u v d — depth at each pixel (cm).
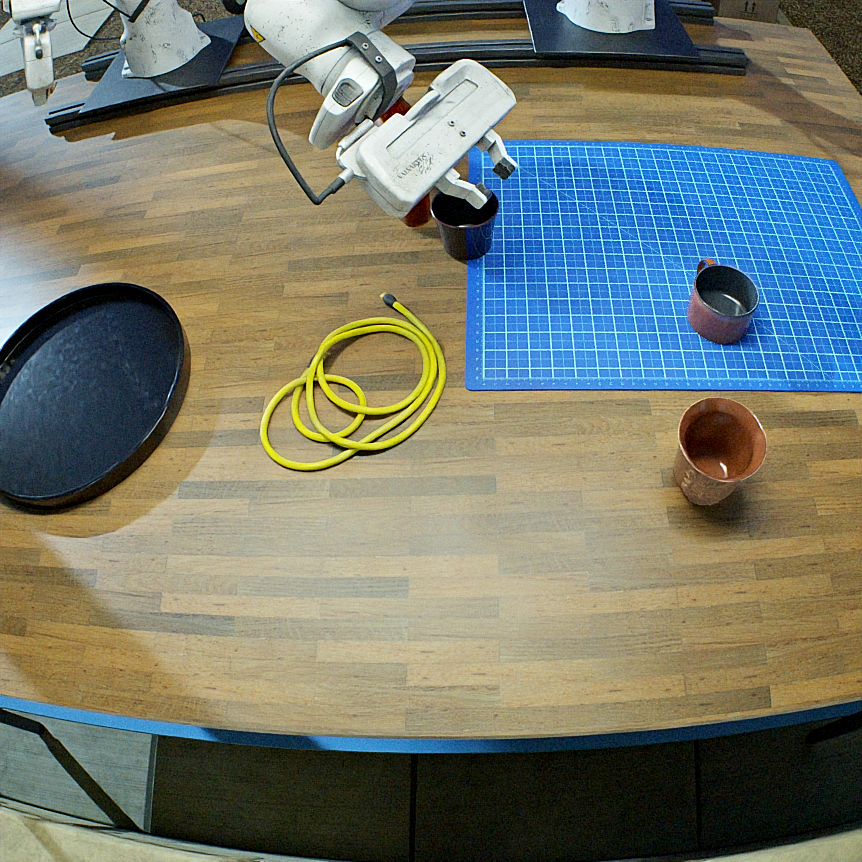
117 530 73.1
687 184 92.4
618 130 100.1
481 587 66.7
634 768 134.8
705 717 57.9
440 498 71.8
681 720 58.1
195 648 65.7
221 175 102.8
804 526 66.0
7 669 65.3
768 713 57.8
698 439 69.8
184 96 115.4
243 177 101.8
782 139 97.8
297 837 133.2
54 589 70.0
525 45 108.4
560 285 84.3
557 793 134.0
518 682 61.7
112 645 66.3
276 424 78.1
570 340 80.0
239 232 95.1
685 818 127.5
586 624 63.8
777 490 68.4
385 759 141.3
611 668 61.4
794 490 68.2
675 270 84.2
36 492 75.7
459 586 66.9
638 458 72.0
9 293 95.6
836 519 65.9
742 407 64.3
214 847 126.6
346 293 87.0
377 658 64.0
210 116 112.7
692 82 106.9
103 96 115.1
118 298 90.3
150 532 72.7
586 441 73.5
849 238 85.5
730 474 69.0
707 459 70.5
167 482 75.6
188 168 105.1
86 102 115.1
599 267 85.3
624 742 117.6
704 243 86.3
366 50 58.0
